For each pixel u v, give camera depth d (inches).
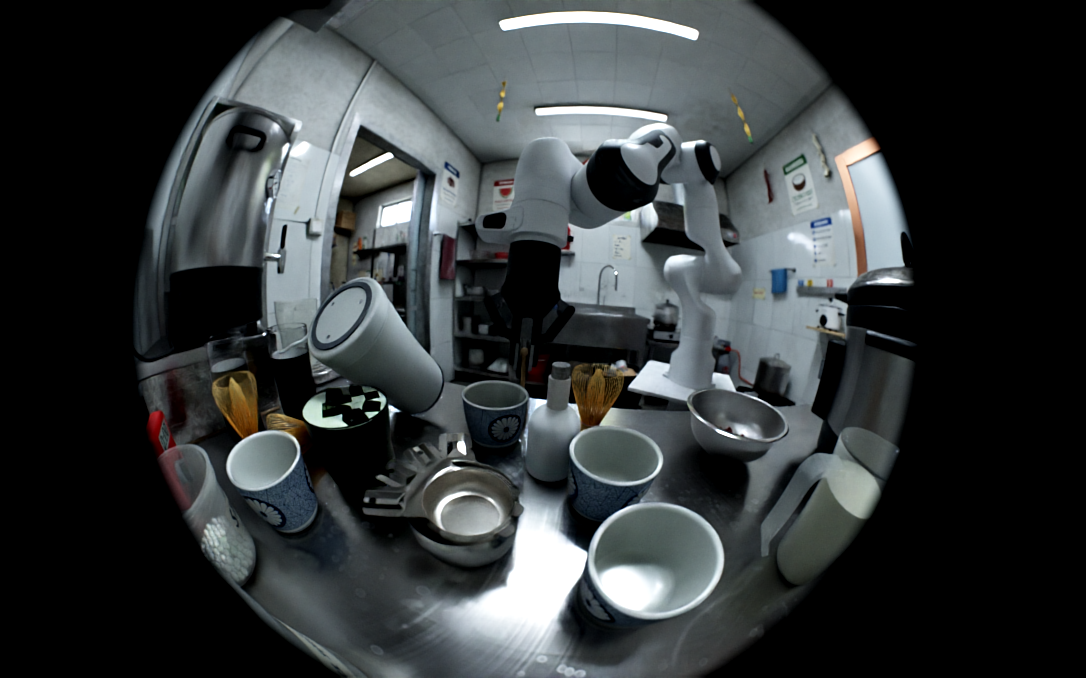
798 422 7.69
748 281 63.91
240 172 3.66
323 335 6.64
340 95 22.50
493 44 28.41
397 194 114.08
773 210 41.93
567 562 4.28
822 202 17.65
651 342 71.18
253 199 5.70
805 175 20.67
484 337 89.79
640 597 2.45
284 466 4.16
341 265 126.97
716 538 2.37
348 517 4.34
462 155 81.11
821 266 23.98
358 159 75.46
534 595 3.16
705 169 13.79
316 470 5.67
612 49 26.44
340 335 6.57
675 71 26.56
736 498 4.92
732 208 69.04
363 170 87.41
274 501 2.21
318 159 26.38
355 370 7.11
